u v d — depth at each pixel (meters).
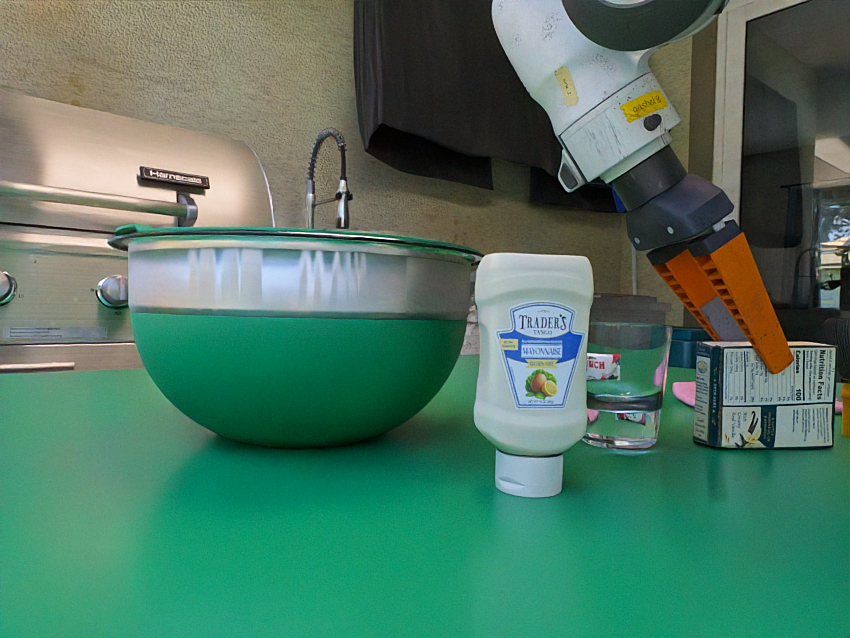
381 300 0.386
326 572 0.241
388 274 0.388
